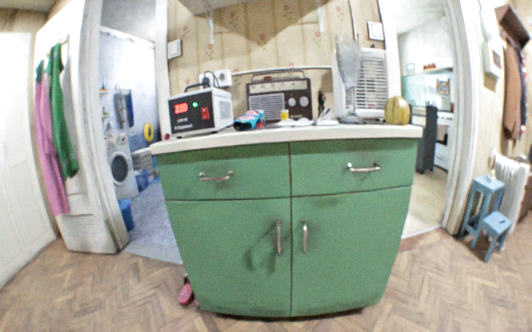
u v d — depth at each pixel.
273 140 0.482
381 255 0.568
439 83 2.246
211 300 0.700
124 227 1.305
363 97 0.592
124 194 2.063
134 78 2.749
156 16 0.731
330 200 0.527
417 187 1.757
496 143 0.654
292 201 0.538
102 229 1.083
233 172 0.531
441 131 1.990
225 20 0.730
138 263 1.100
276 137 0.480
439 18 1.750
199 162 0.533
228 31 0.745
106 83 2.064
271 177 0.525
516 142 0.564
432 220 1.154
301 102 0.643
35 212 0.864
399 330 0.525
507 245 0.442
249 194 0.545
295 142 0.493
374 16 0.647
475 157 0.732
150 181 2.912
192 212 0.582
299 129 0.469
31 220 0.787
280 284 0.632
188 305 0.830
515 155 0.599
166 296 0.869
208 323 0.738
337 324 0.672
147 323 0.674
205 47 0.772
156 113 3.561
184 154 0.531
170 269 1.083
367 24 0.667
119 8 1.556
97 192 1.069
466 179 0.786
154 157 3.392
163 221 1.684
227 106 0.649
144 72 3.027
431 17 1.878
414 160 0.467
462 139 0.799
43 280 0.586
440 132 2.013
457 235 0.873
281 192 0.534
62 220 0.980
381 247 0.558
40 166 0.983
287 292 0.642
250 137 0.486
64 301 0.557
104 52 1.892
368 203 0.519
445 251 0.808
